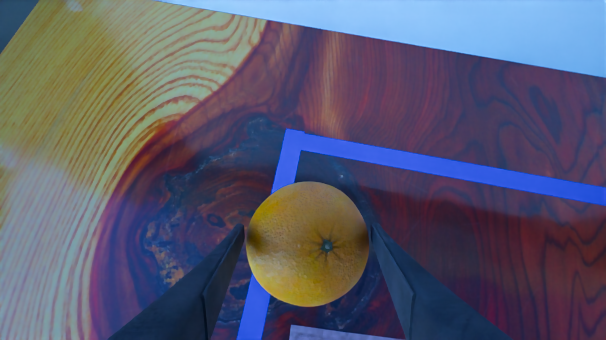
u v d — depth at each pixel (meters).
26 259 0.524
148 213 0.559
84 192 0.570
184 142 0.614
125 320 0.494
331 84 0.675
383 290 0.521
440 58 0.711
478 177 0.603
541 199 0.589
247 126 0.631
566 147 0.633
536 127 0.649
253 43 0.712
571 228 0.570
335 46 0.716
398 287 0.136
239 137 0.621
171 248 0.537
